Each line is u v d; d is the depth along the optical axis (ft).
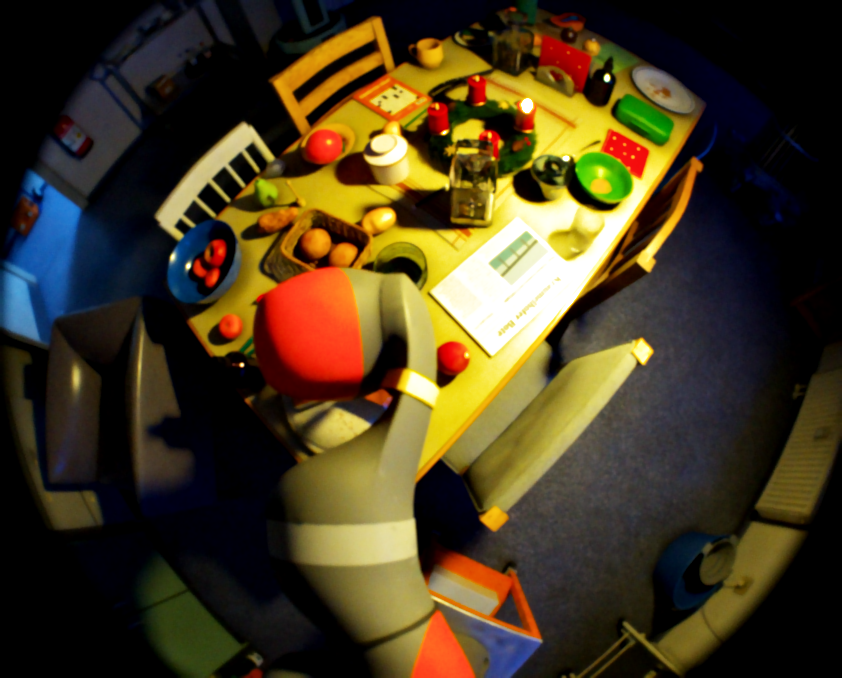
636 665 2.923
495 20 3.575
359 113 3.437
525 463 2.039
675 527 4.300
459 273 2.885
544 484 4.697
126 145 6.934
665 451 4.625
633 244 3.178
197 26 5.997
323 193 3.203
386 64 3.551
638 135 3.167
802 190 5.509
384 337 1.099
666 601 3.963
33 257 6.906
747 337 4.885
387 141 2.844
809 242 5.177
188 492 3.431
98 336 3.274
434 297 2.858
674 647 3.205
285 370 1.032
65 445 3.088
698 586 3.540
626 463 4.651
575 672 3.791
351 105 3.481
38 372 5.745
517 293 2.813
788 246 5.202
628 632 3.624
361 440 1.006
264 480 4.964
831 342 4.196
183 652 2.952
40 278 6.598
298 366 1.032
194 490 3.551
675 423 4.708
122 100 5.876
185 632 3.353
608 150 3.123
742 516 4.145
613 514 4.484
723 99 6.278
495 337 2.745
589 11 7.309
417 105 3.376
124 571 3.391
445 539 4.610
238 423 5.201
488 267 2.880
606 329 5.144
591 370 2.349
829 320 4.181
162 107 6.104
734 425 4.569
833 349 4.048
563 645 3.982
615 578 4.212
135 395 2.933
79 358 3.506
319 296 1.062
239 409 5.253
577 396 2.176
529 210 3.009
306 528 0.844
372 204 3.128
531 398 3.459
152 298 3.298
